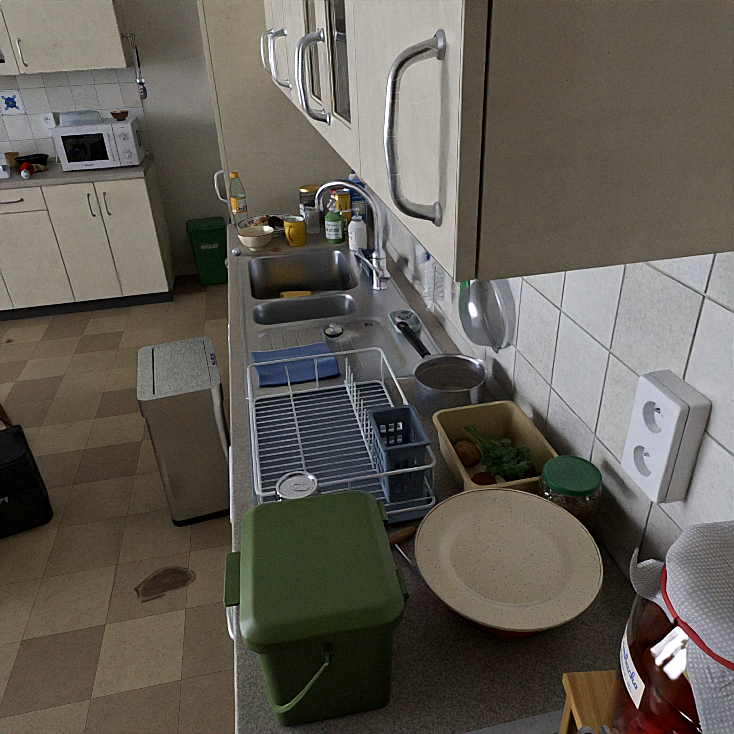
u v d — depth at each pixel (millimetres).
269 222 2477
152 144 4154
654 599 492
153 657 1817
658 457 740
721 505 701
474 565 822
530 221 483
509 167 458
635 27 428
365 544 721
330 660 639
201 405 2064
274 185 2572
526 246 493
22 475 2204
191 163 4263
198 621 1921
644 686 484
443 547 844
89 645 1862
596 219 494
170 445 2107
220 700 1693
